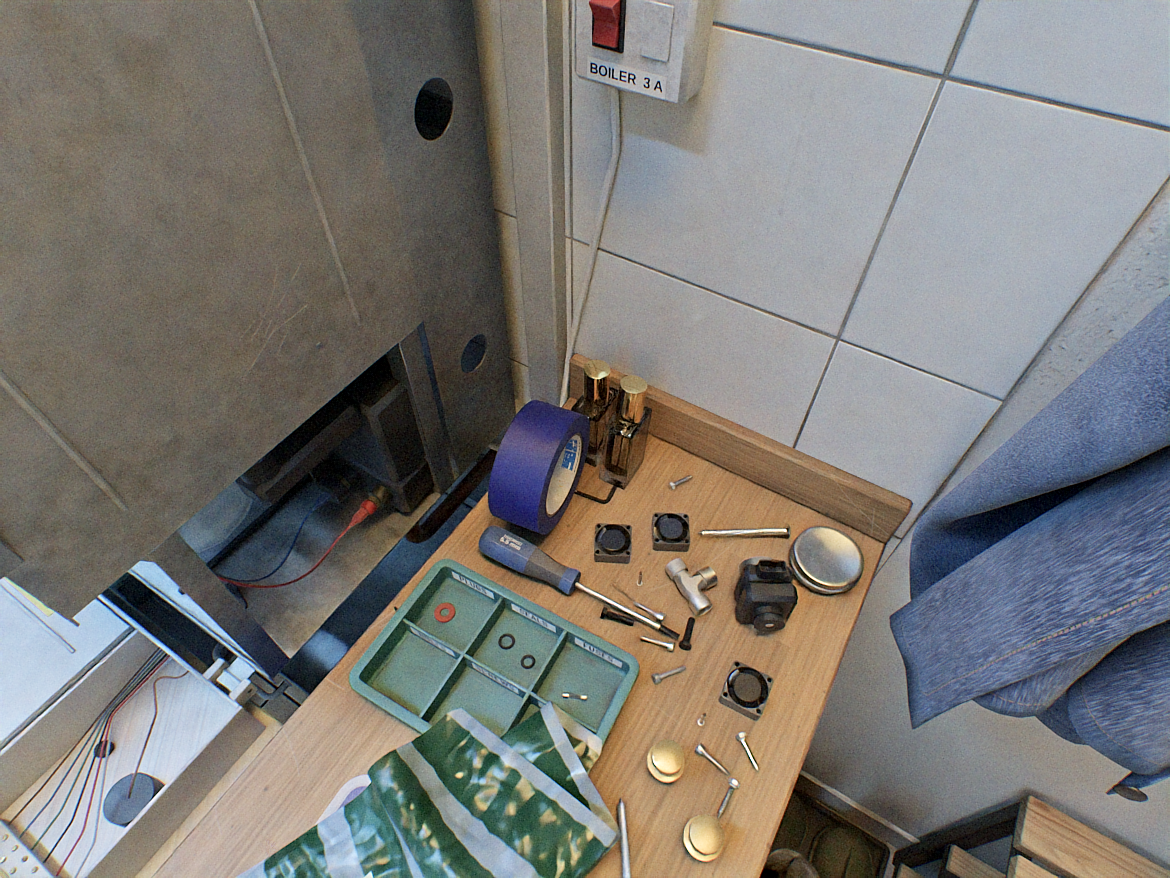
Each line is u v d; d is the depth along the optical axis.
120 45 0.306
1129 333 0.353
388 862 0.456
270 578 0.682
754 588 0.552
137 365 0.378
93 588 0.414
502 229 0.653
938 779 0.935
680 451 0.710
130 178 0.334
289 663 0.953
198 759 0.585
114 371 0.368
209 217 0.378
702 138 0.480
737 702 0.537
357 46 0.415
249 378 0.450
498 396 0.770
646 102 0.484
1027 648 0.387
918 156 0.412
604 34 0.429
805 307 0.529
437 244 0.562
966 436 0.528
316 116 0.410
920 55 0.377
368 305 0.520
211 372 0.422
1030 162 0.383
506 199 0.624
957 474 0.565
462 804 0.458
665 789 0.503
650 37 0.419
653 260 0.579
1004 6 0.344
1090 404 0.342
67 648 0.637
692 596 0.589
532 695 0.522
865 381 0.545
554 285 0.638
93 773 0.629
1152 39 0.323
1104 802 0.764
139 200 0.342
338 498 0.698
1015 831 0.801
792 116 0.437
